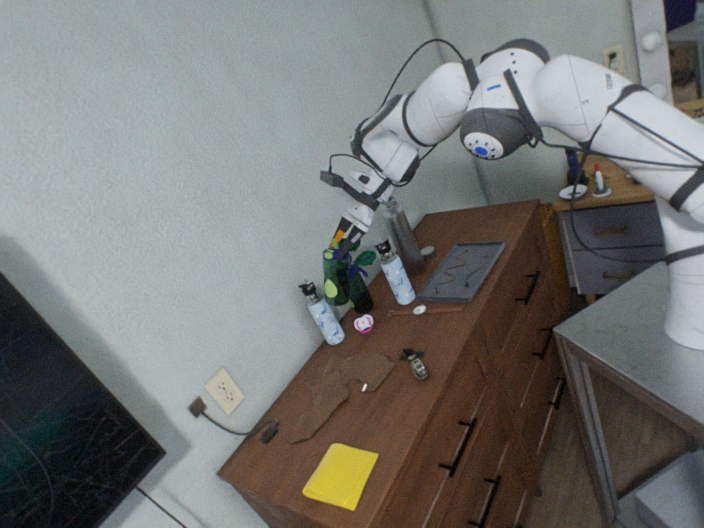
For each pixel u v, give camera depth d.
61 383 0.784
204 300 1.127
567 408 1.865
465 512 1.180
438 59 2.065
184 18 1.100
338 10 1.540
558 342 1.034
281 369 1.312
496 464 1.336
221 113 1.176
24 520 0.735
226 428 1.166
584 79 0.646
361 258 1.462
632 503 1.331
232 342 1.187
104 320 0.946
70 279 0.898
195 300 1.108
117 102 0.975
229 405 1.169
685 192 0.638
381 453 0.971
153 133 1.036
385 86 1.740
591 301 1.977
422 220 1.894
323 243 1.458
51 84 0.878
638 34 1.615
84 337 0.915
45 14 0.871
